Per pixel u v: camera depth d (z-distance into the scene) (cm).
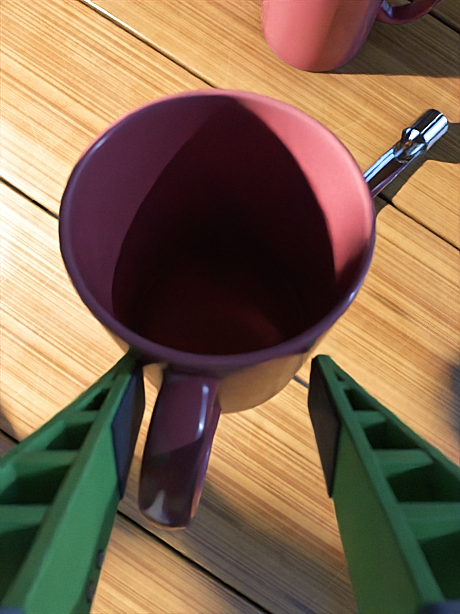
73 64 32.1
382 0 27.5
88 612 8.0
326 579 29.9
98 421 9.4
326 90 32.5
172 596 29.5
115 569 29.5
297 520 30.1
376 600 7.3
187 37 32.5
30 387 30.3
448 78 32.8
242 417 30.6
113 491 9.8
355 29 28.4
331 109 32.4
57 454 8.4
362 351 31.1
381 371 31.0
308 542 30.1
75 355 30.5
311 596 29.8
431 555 7.4
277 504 30.2
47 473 8.2
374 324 31.3
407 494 8.7
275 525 30.1
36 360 30.4
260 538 30.0
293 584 29.8
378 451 8.6
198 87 32.2
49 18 32.3
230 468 30.3
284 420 30.6
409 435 9.1
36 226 31.1
